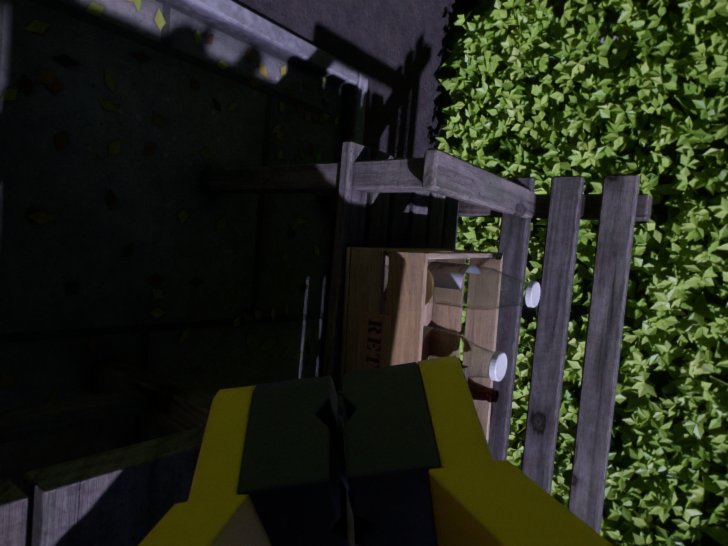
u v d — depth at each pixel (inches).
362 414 2.22
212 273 47.87
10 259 34.66
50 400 37.51
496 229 69.61
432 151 29.91
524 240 43.29
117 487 11.21
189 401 32.06
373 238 37.72
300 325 58.11
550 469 41.81
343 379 2.43
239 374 51.70
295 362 58.06
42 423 29.18
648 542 56.69
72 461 11.36
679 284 56.17
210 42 45.10
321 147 57.95
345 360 35.76
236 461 2.11
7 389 35.29
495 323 41.52
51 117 35.78
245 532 1.99
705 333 53.79
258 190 41.19
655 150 57.24
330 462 2.08
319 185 36.92
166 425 33.33
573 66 64.04
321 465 2.04
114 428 41.73
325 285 60.87
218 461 2.12
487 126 69.59
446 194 31.73
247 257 51.01
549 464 41.77
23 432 28.44
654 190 58.65
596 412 39.62
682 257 55.85
